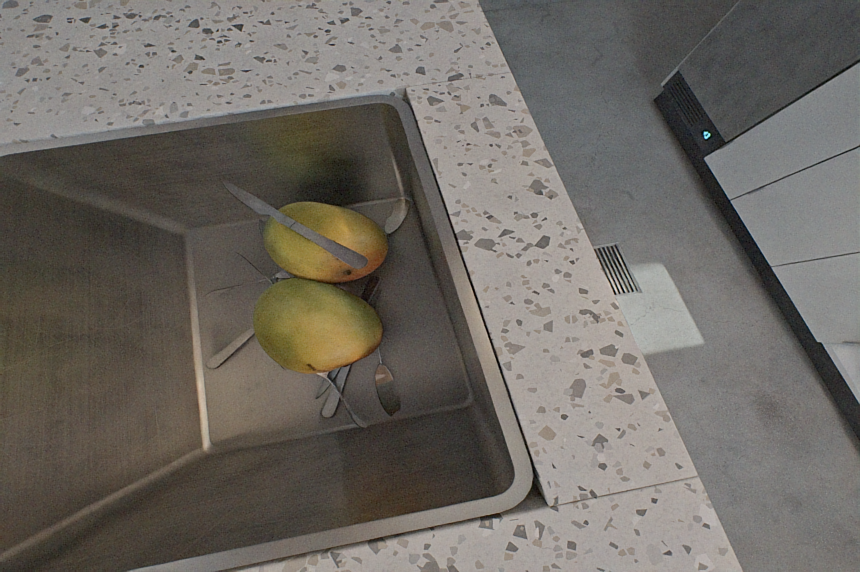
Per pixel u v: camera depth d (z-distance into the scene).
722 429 0.988
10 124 0.234
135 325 0.304
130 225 0.332
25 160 0.239
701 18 1.466
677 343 1.060
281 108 0.240
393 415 0.351
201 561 0.162
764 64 0.887
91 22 0.262
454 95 0.241
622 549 0.162
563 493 0.169
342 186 0.367
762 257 1.098
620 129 1.296
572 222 0.212
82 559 0.180
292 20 0.263
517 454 0.176
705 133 1.116
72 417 0.234
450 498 0.176
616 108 1.325
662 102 1.299
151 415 0.293
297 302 0.271
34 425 0.212
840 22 0.728
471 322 0.196
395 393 0.357
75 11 0.265
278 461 0.283
